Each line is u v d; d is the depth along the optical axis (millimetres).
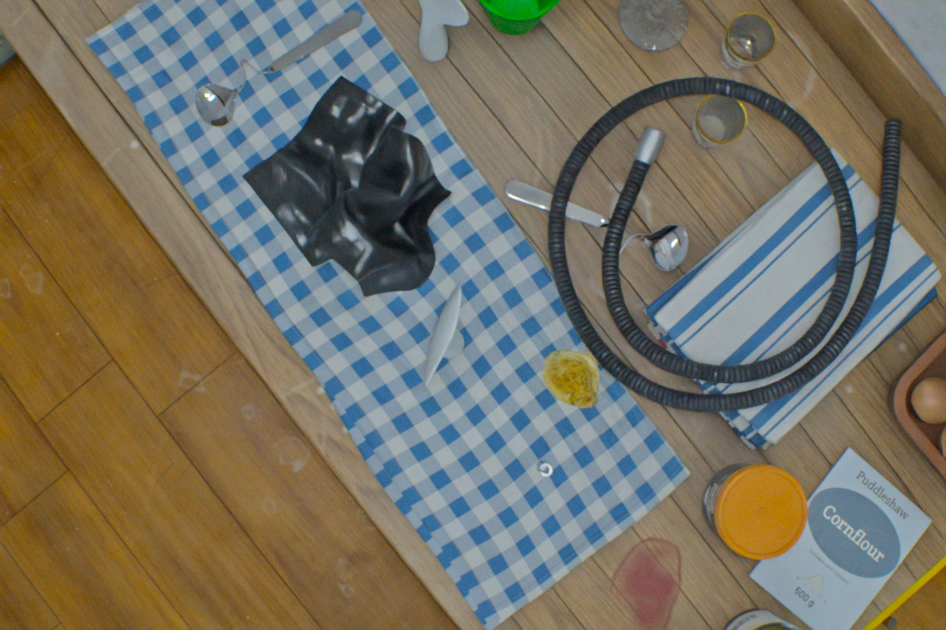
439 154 1046
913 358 1042
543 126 1050
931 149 1009
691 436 1040
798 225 979
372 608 1928
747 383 970
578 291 1044
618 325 998
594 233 1046
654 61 1052
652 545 1037
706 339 974
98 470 1936
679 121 1050
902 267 978
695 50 1052
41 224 1950
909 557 1036
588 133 1021
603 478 1036
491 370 1039
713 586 1035
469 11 1053
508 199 1047
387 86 1048
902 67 961
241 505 1934
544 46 1052
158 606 1928
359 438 1038
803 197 980
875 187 1048
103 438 1938
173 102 1047
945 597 1928
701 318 975
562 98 1051
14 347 1943
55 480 1936
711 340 974
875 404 1041
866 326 977
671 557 1036
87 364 1942
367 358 1039
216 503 1934
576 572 1036
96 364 1942
